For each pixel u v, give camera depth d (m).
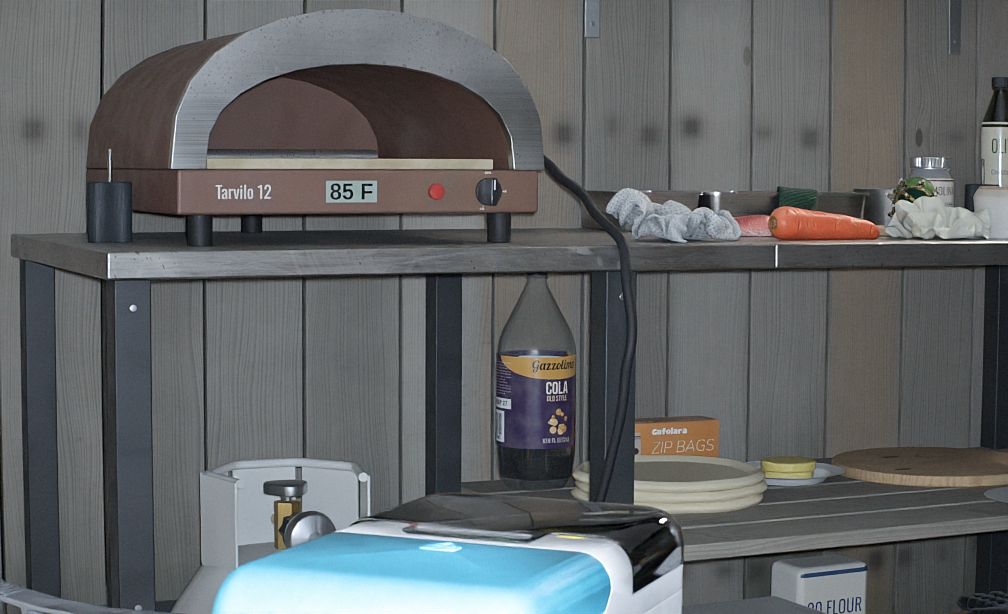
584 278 2.967
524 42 2.900
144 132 2.296
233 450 2.765
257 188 2.185
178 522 2.738
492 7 2.874
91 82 2.644
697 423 2.921
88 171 2.563
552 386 2.738
